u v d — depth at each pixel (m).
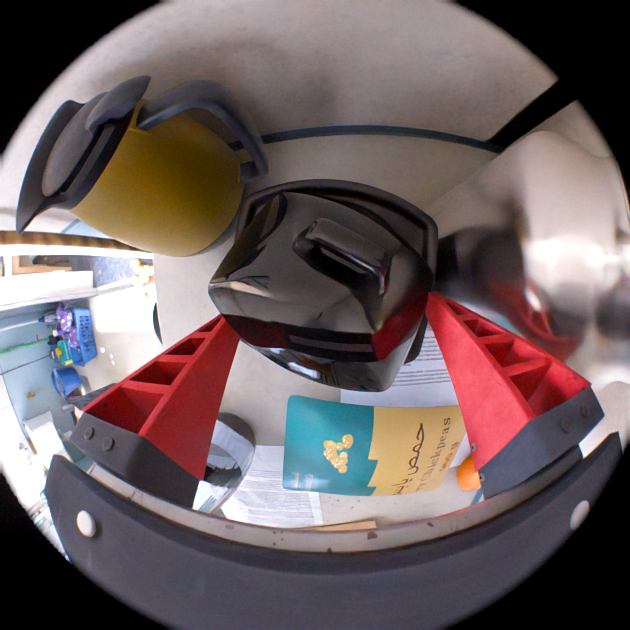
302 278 0.078
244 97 0.138
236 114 0.093
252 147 0.128
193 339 0.083
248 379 0.261
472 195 0.080
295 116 0.179
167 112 0.070
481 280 0.077
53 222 0.206
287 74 0.115
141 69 0.061
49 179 0.050
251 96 0.139
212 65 0.088
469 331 0.064
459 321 0.070
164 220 0.130
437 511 0.272
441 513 0.272
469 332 0.063
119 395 0.057
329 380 0.085
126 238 0.127
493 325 0.064
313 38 0.075
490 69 0.059
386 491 0.208
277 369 0.256
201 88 0.067
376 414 0.213
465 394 0.062
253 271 0.081
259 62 0.097
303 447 0.223
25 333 0.953
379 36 0.067
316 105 0.162
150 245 0.150
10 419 0.504
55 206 0.061
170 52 0.058
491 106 0.109
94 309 1.304
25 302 0.598
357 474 0.202
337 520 0.287
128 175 0.085
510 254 0.056
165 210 0.124
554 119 0.063
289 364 0.085
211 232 0.183
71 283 1.051
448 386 0.240
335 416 0.214
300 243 0.074
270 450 0.272
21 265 0.950
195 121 0.117
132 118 0.066
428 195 0.215
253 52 0.084
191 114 0.142
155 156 0.092
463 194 0.090
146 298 1.203
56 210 0.181
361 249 0.064
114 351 1.326
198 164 0.123
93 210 0.085
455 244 0.095
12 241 0.109
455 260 0.097
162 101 0.066
